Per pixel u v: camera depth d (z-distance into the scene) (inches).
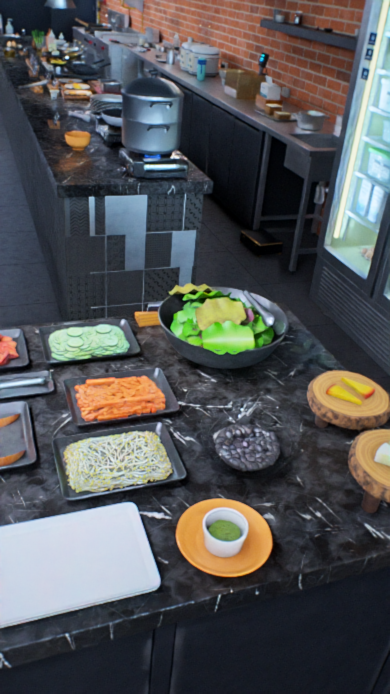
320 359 67.82
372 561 45.27
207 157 223.46
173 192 114.74
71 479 48.38
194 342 61.46
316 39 175.49
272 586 42.60
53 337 65.79
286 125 176.50
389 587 51.07
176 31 311.38
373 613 52.66
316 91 192.20
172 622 40.92
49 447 52.12
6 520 45.02
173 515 46.70
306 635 50.82
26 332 67.80
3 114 283.34
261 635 48.36
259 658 50.29
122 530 44.59
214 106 211.92
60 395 58.47
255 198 189.55
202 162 229.29
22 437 52.70
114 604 39.80
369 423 54.06
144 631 42.70
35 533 43.73
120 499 47.67
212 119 215.01
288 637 49.99
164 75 264.07
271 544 43.64
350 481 51.46
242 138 192.69
